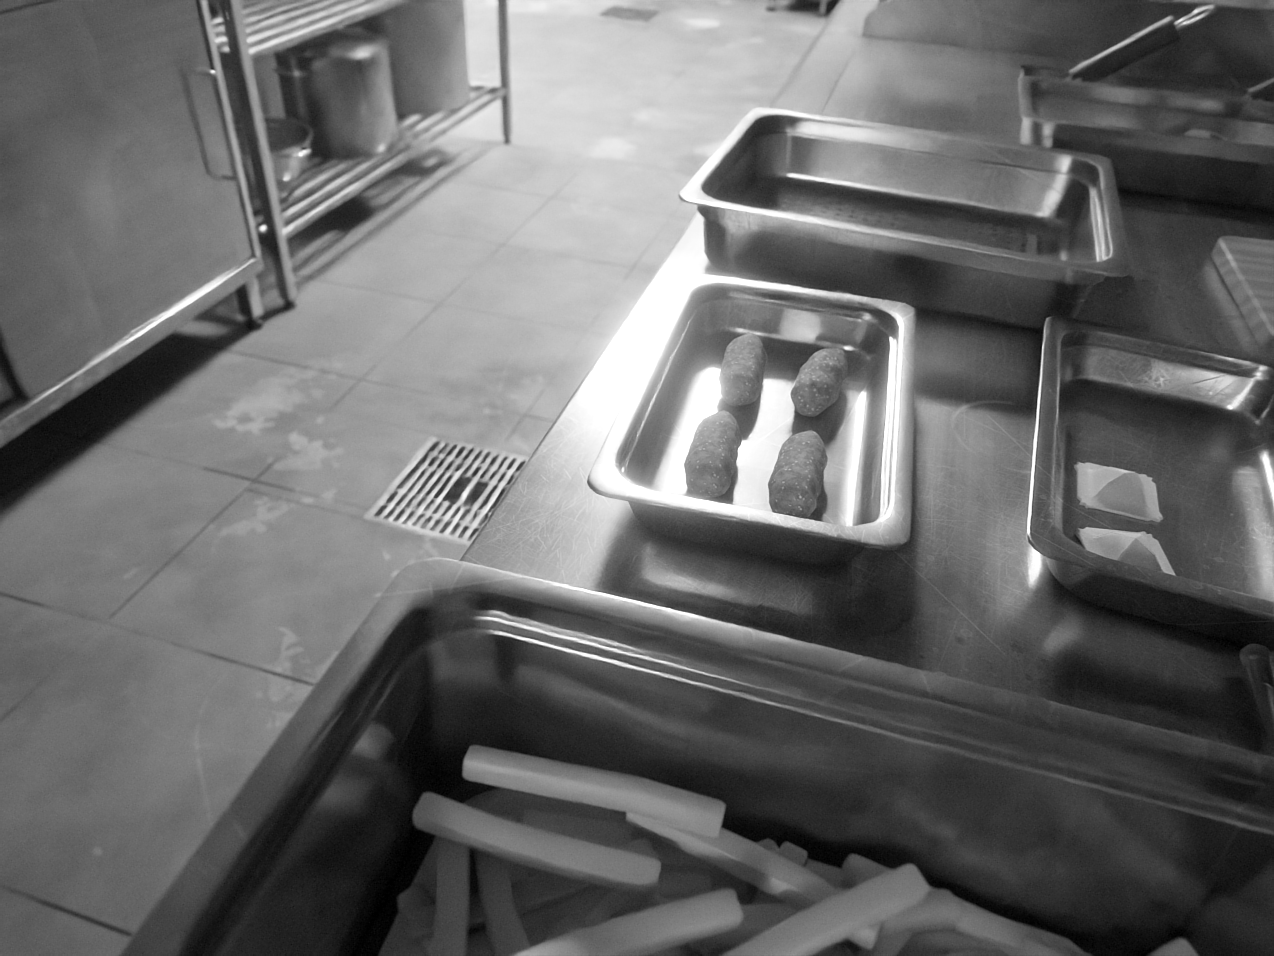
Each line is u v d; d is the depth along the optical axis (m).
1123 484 0.534
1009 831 0.312
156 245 1.937
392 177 3.209
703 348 0.657
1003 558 0.501
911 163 0.883
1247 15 1.300
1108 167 0.814
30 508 1.780
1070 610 0.472
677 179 3.315
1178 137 0.891
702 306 0.656
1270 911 0.292
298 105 2.678
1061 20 1.366
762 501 0.526
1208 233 0.874
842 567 0.490
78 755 1.359
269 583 1.650
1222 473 0.566
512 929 0.296
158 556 1.692
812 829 0.337
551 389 2.190
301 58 2.588
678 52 4.728
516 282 2.622
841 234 0.698
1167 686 0.435
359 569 1.687
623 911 0.316
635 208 3.087
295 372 2.200
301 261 2.665
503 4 3.237
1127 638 0.458
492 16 5.172
